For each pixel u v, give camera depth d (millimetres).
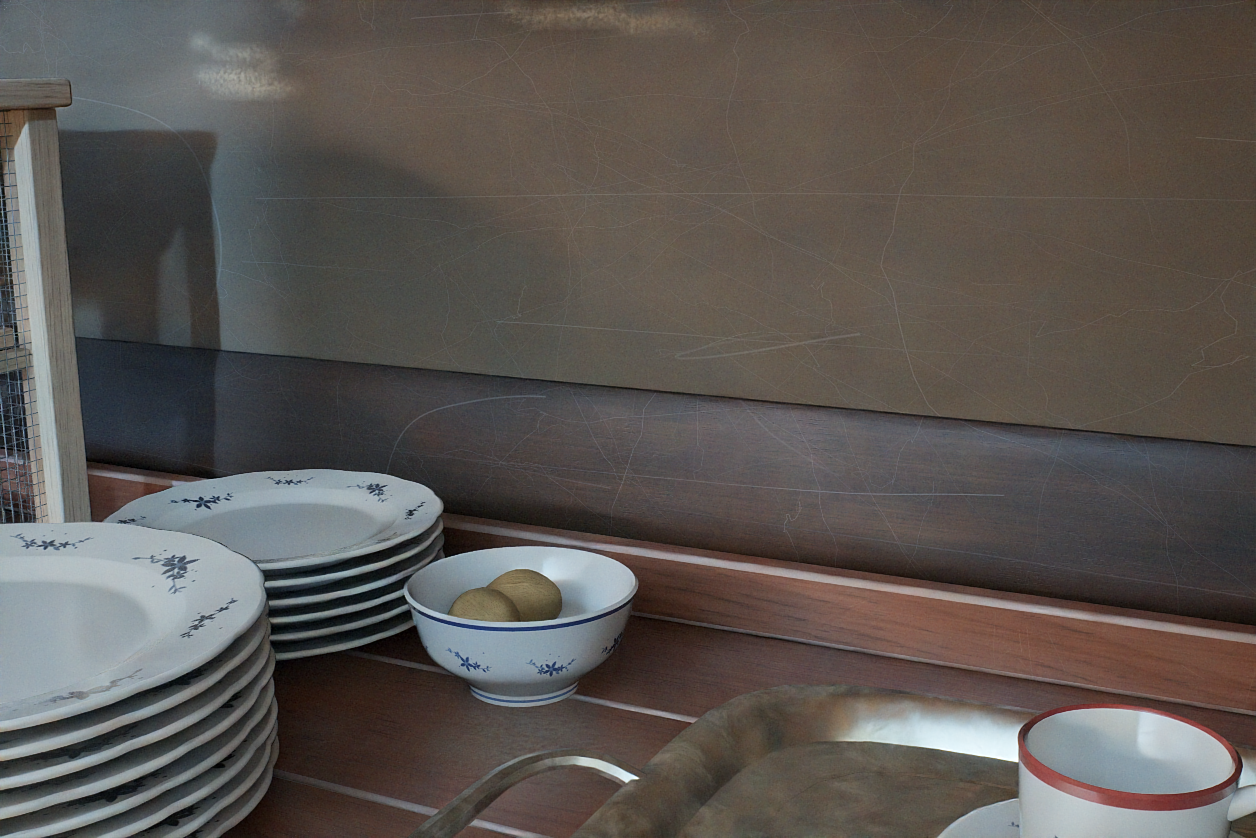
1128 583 656
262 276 858
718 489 743
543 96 754
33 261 722
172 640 488
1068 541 669
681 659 669
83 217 911
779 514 728
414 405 815
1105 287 651
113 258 907
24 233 721
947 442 688
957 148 667
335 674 655
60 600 545
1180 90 621
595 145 747
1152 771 459
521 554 679
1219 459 638
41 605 540
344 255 829
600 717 609
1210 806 406
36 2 893
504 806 535
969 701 572
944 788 539
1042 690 631
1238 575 637
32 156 711
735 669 657
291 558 639
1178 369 645
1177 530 648
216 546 571
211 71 844
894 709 576
